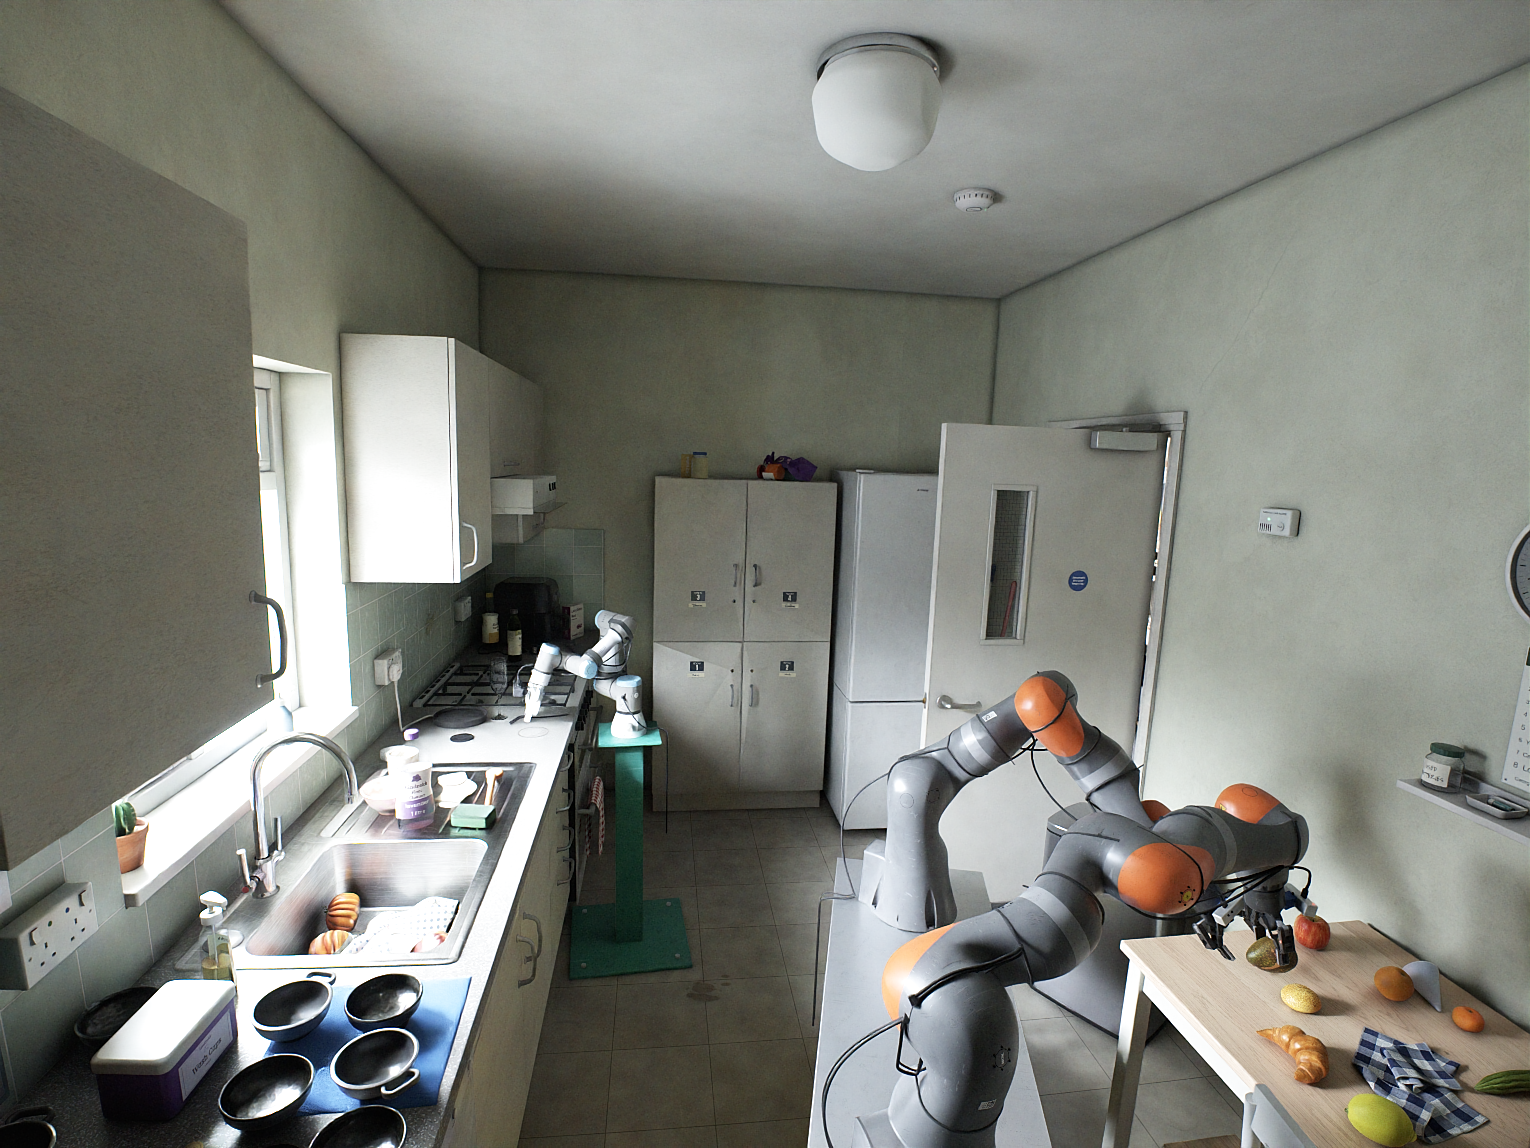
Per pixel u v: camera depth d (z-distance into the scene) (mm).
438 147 2223
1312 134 1910
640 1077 2231
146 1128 991
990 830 2831
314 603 2168
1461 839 1641
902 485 3494
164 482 894
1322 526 2034
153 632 877
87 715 770
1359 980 1630
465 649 3555
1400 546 1806
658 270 3688
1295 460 2127
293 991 1224
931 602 2689
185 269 922
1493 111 1569
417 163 2352
